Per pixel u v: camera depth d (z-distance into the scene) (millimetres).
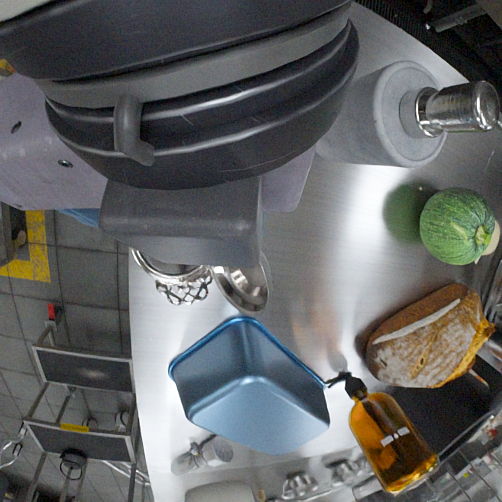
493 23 868
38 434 674
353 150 163
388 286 309
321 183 236
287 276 267
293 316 290
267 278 183
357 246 273
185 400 229
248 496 430
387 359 301
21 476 1513
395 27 185
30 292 949
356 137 148
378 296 311
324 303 293
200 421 224
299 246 256
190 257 60
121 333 1132
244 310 225
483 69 991
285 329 295
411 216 276
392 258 292
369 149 145
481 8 556
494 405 300
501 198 310
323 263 271
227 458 326
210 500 395
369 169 241
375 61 198
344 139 162
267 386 222
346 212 254
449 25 753
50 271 941
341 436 460
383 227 272
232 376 219
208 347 263
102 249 967
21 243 814
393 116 123
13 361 1050
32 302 967
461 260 230
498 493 2033
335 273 280
